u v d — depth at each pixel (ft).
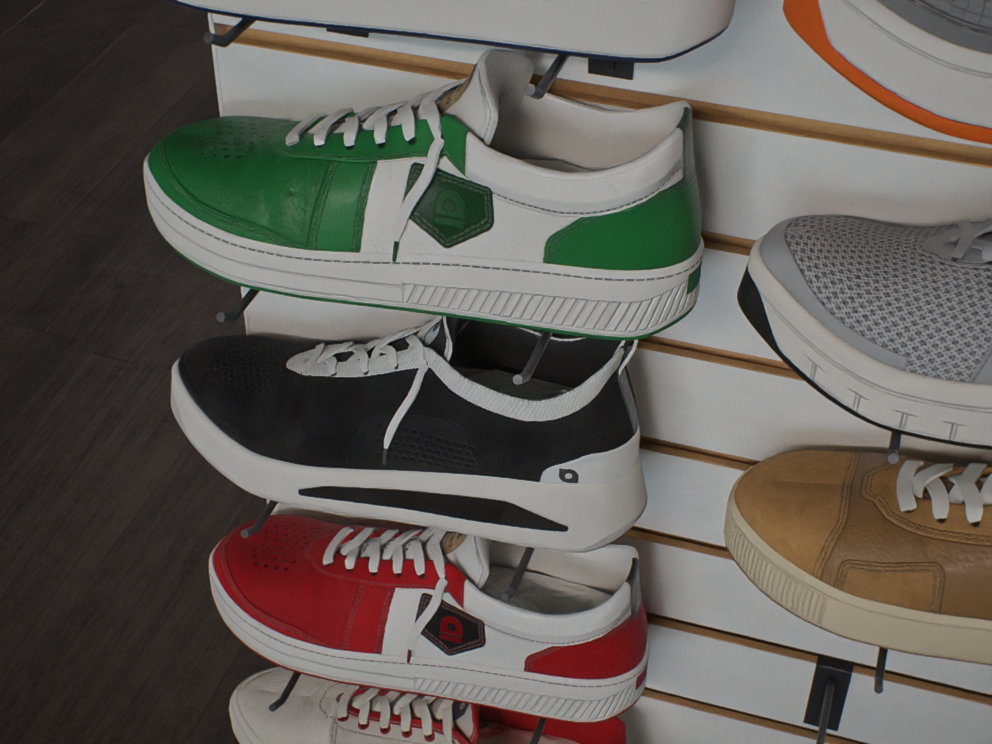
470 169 2.320
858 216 2.523
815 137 2.460
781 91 2.426
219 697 4.636
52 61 7.738
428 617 3.009
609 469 2.680
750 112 2.513
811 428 2.829
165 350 5.935
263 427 2.810
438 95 2.413
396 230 2.399
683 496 3.036
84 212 6.676
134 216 6.655
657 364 2.848
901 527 2.527
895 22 1.933
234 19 2.662
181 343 5.970
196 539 5.149
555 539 2.745
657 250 2.338
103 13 8.157
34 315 6.100
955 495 2.543
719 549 3.155
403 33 2.153
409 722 3.392
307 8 2.153
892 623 2.542
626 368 2.689
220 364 2.900
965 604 2.499
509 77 2.375
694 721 3.456
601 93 2.577
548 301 2.405
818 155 2.476
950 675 3.115
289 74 2.699
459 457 2.711
